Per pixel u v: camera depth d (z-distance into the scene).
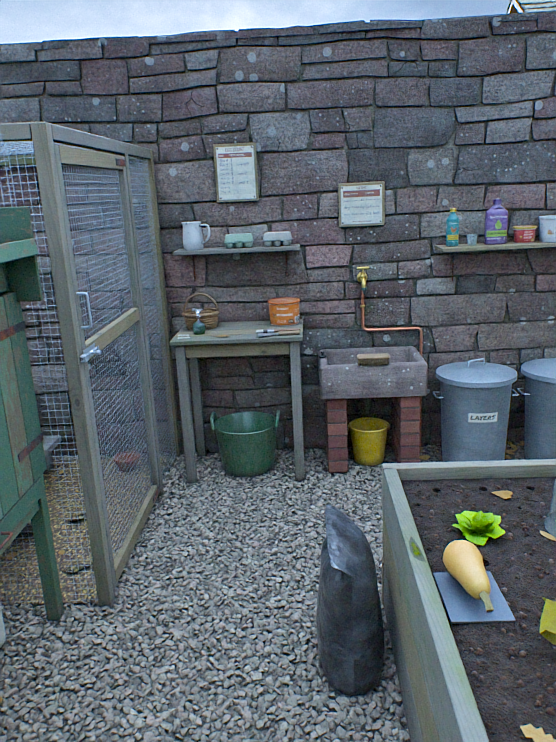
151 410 3.234
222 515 3.162
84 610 2.485
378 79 3.352
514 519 1.975
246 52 3.323
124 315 2.863
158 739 1.883
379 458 3.618
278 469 3.636
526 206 3.490
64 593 2.579
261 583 2.592
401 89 3.353
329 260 3.603
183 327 3.605
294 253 3.594
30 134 2.032
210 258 3.621
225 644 2.261
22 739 1.919
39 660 2.232
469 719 1.198
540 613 1.539
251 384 3.823
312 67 3.350
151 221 3.504
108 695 2.051
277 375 3.803
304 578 2.624
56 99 3.427
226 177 3.481
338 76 3.343
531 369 3.437
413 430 3.459
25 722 1.982
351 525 2.194
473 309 3.649
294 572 2.652
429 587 1.587
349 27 3.267
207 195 3.526
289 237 3.436
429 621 1.465
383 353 3.356
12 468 2.041
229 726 1.917
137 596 2.566
